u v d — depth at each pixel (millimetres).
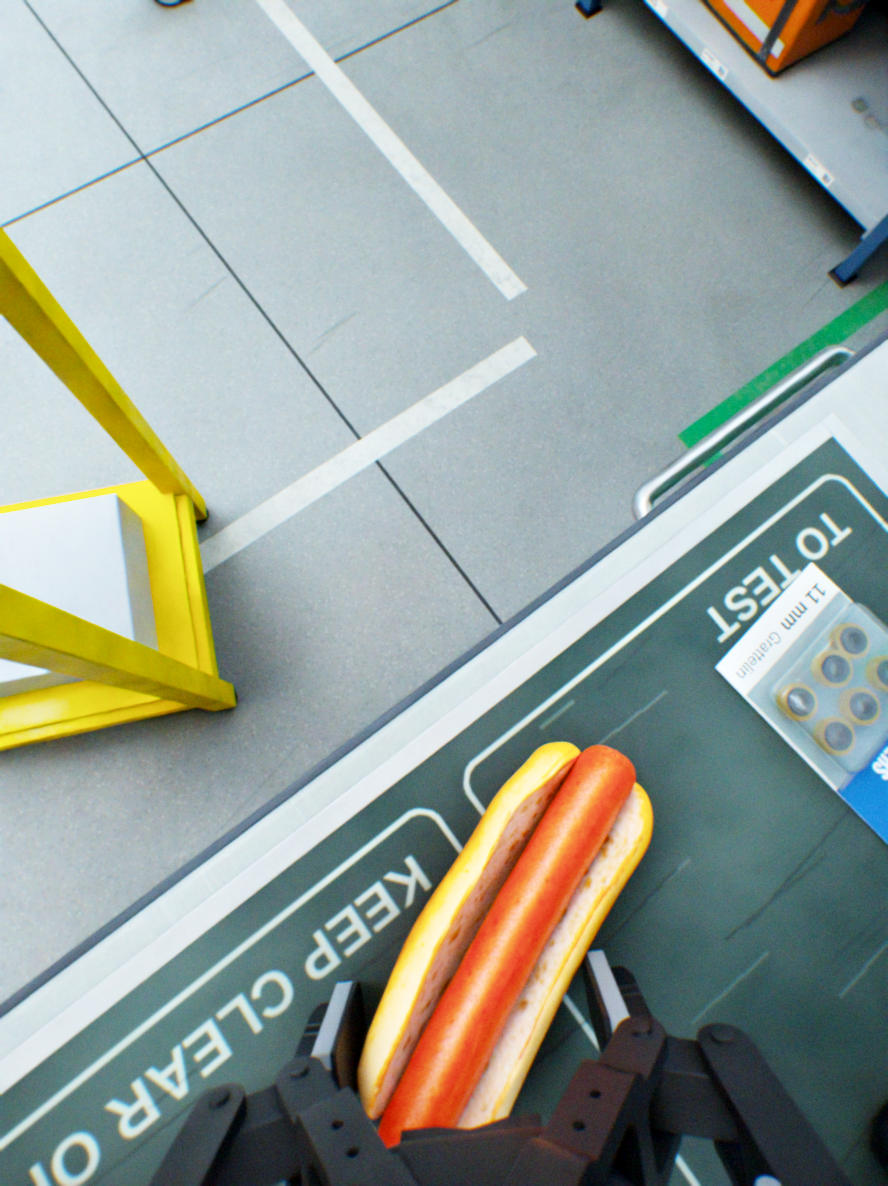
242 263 1313
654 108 1492
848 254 1431
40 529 898
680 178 1449
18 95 1370
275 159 1381
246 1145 153
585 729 239
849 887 232
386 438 1242
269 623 1141
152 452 900
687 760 239
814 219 1448
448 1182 127
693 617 253
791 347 1362
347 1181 123
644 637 249
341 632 1146
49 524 900
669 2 1381
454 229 1370
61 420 1204
